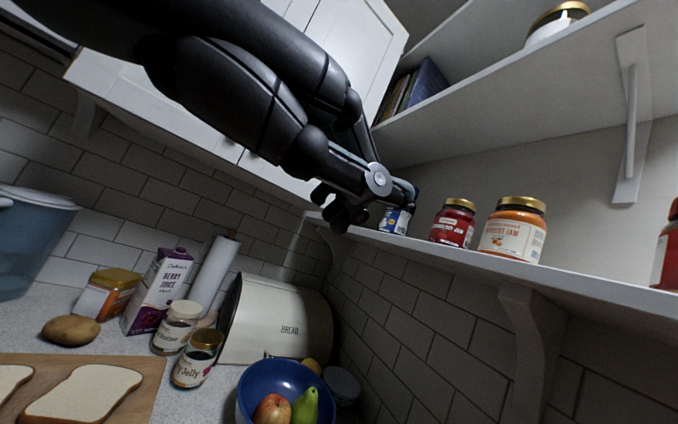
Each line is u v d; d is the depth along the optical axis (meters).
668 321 0.159
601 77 0.334
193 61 0.067
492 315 0.426
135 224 0.658
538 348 0.304
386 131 0.694
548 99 0.398
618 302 0.176
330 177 0.102
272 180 0.557
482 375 0.401
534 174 0.475
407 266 0.650
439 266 0.478
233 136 0.083
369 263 0.802
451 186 0.647
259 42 0.073
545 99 0.400
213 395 0.456
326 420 0.455
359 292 0.781
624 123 0.385
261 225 0.847
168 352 0.503
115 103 0.401
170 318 0.623
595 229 0.364
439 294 0.533
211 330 0.499
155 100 0.429
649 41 0.278
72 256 0.598
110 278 0.524
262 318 0.626
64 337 0.417
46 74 0.548
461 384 0.422
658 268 0.195
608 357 0.298
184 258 0.573
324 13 0.589
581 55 0.318
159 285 0.540
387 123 0.655
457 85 0.456
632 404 0.270
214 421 0.405
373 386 0.579
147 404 0.366
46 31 0.418
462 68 0.712
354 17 0.645
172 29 0.065
